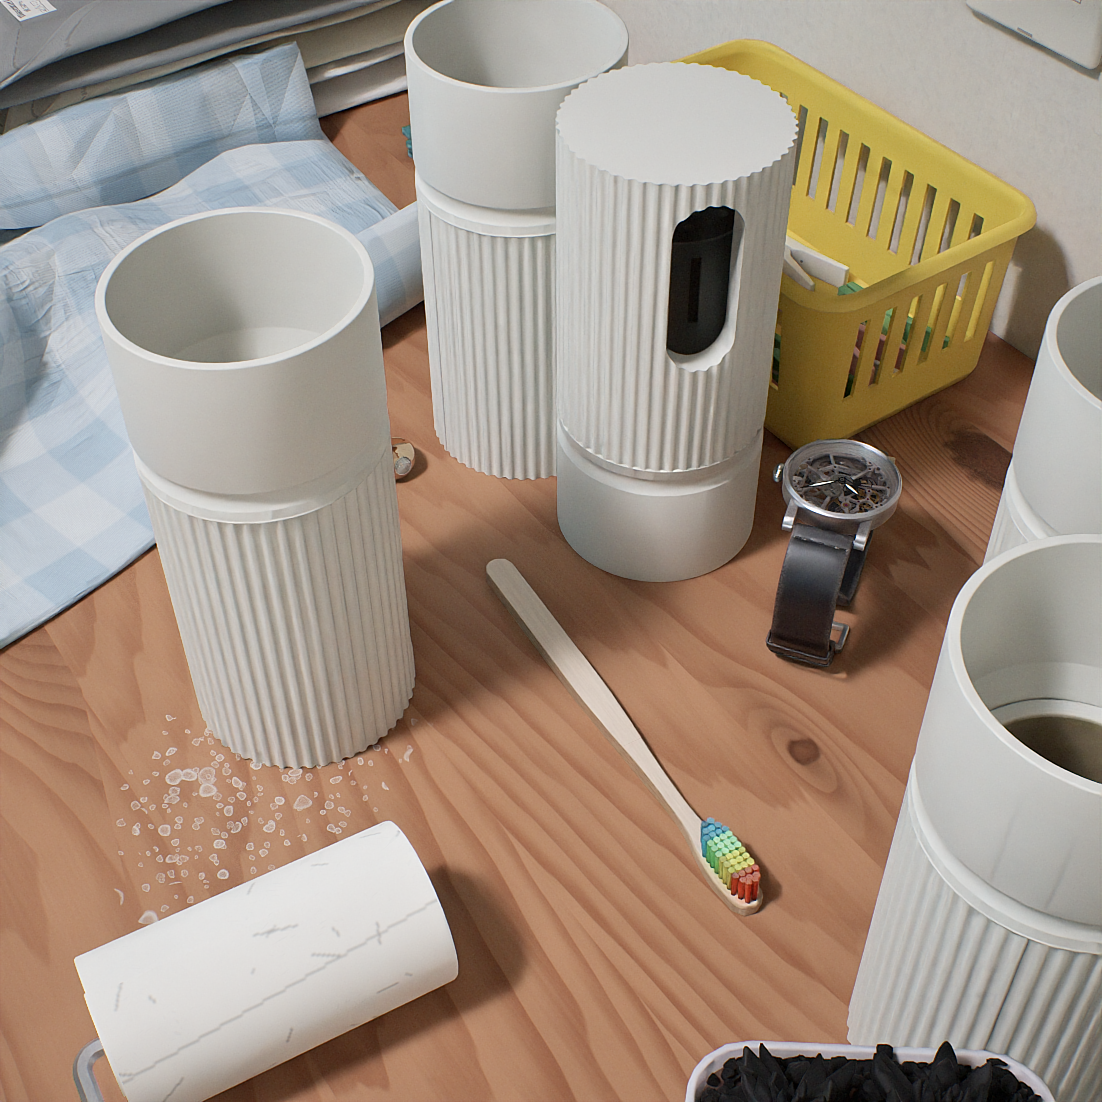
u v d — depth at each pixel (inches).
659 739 21.92
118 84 30.81
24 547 24.50
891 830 20.81
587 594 23.90
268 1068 17.84
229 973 17.20
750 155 19.59
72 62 30.22
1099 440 16.28
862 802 21.13
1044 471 17.24
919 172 26.86
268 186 31.89
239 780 21.48
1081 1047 15.50
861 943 19.61
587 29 22.91
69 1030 18.85
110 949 17.52
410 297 28.11
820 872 20.36
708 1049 18.62
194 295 19.30
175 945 17.37
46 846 20.73
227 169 32.25
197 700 22.49
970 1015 15.57
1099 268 25.89
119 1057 16.68
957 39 26.40
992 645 15.47
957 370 26.86
